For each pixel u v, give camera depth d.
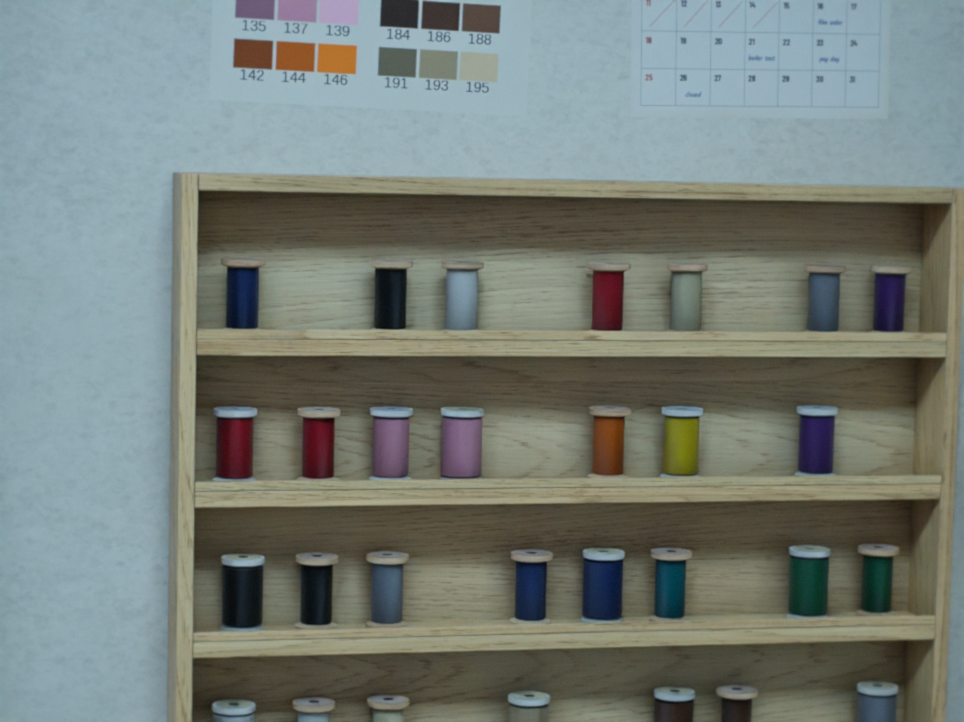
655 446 1.889
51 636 1.808
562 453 1.873
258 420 1.818
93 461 1.803
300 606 1.815
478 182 1.780
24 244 1.777
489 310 1.849
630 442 1.884
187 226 1.736
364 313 1.828
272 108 1.808
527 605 1.841
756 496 1.852
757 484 1.851
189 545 1.758
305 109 1.813
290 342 1.761
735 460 1.905
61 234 1.782
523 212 1.848
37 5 1.762
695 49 1.870
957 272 1.871
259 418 1.818
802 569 1.884
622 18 1.861
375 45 1.815
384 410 1.801
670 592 1.862
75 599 1.810
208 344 1.748
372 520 1.844
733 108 1.882
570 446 1.874
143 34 1.781
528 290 1.854
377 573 1.817
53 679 1.812
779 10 1.883
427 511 1.853
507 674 1.880
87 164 1.781
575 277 1.862
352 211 1.818
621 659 1.900
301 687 1.844
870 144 1.916
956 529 1.963
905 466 1.937
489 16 1.832
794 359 1.908
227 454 1.780
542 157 1.857
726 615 1.912
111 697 1.823
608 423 1.842
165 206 1.797
